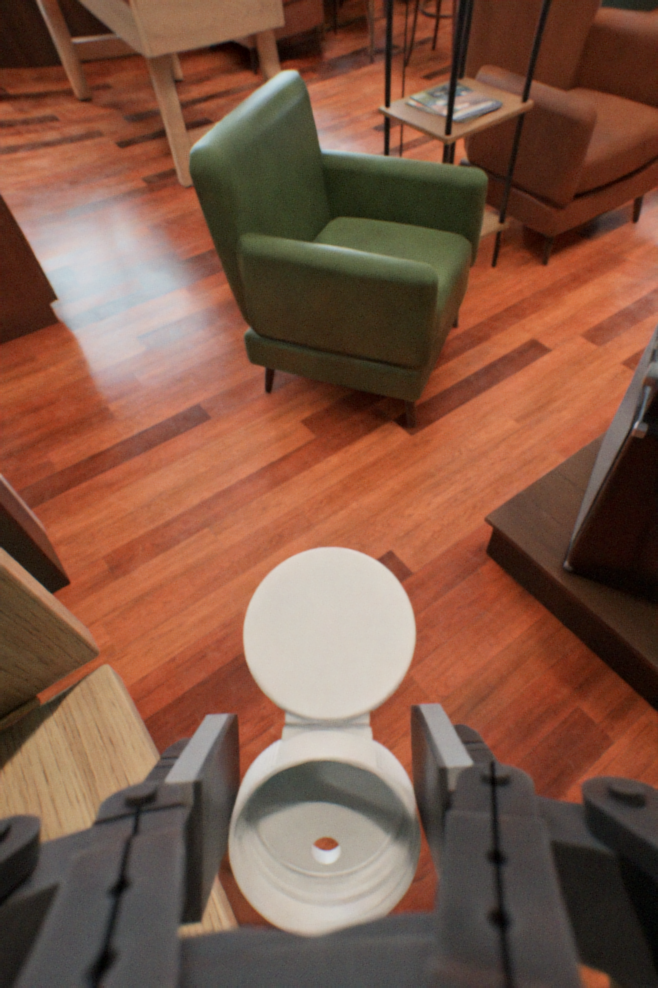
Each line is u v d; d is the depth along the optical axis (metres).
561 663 1.448
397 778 0.120
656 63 2.438
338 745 0.121
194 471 1.885
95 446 1.969
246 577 1.629
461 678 1.431
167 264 2.685
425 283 1.515
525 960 0.051
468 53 2.406
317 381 2.144
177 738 1.365
